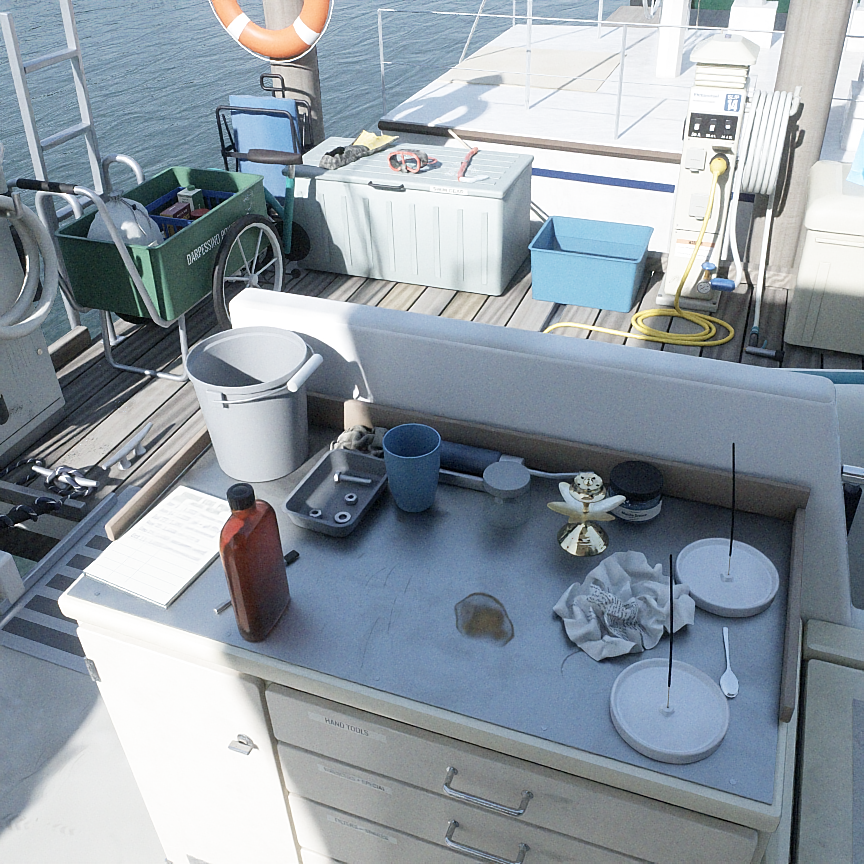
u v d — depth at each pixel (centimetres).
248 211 335.5
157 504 134.7
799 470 125.1
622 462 130.1
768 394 120.5
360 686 106.1
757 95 316.9
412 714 103.6
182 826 147.2
